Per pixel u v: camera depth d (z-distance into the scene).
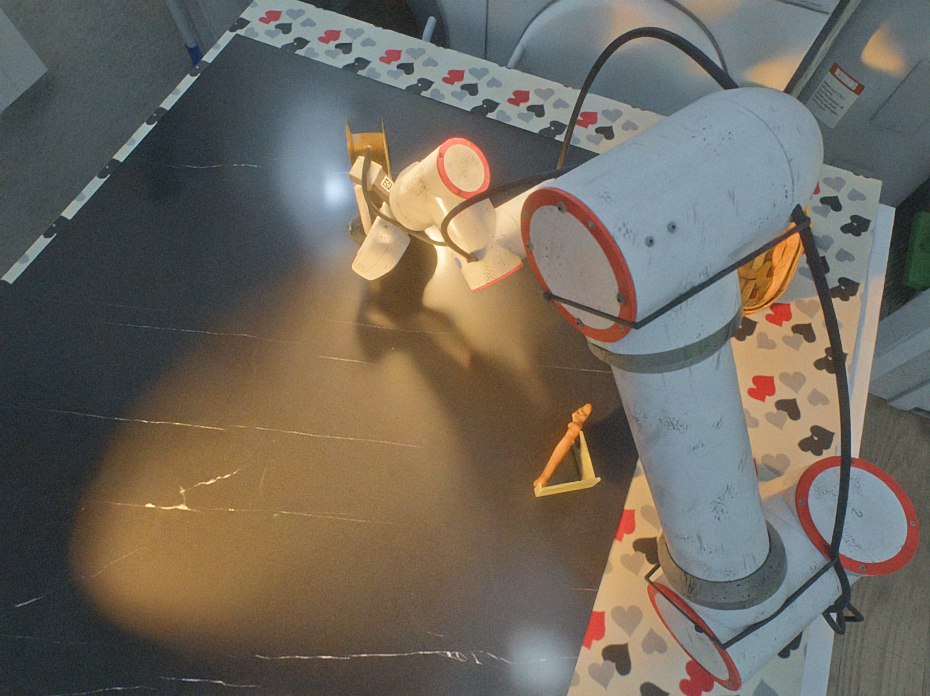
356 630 0.732
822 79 1.471
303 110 1.104
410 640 0.728
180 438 0.832
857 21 1.342
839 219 1.016
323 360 0.887
